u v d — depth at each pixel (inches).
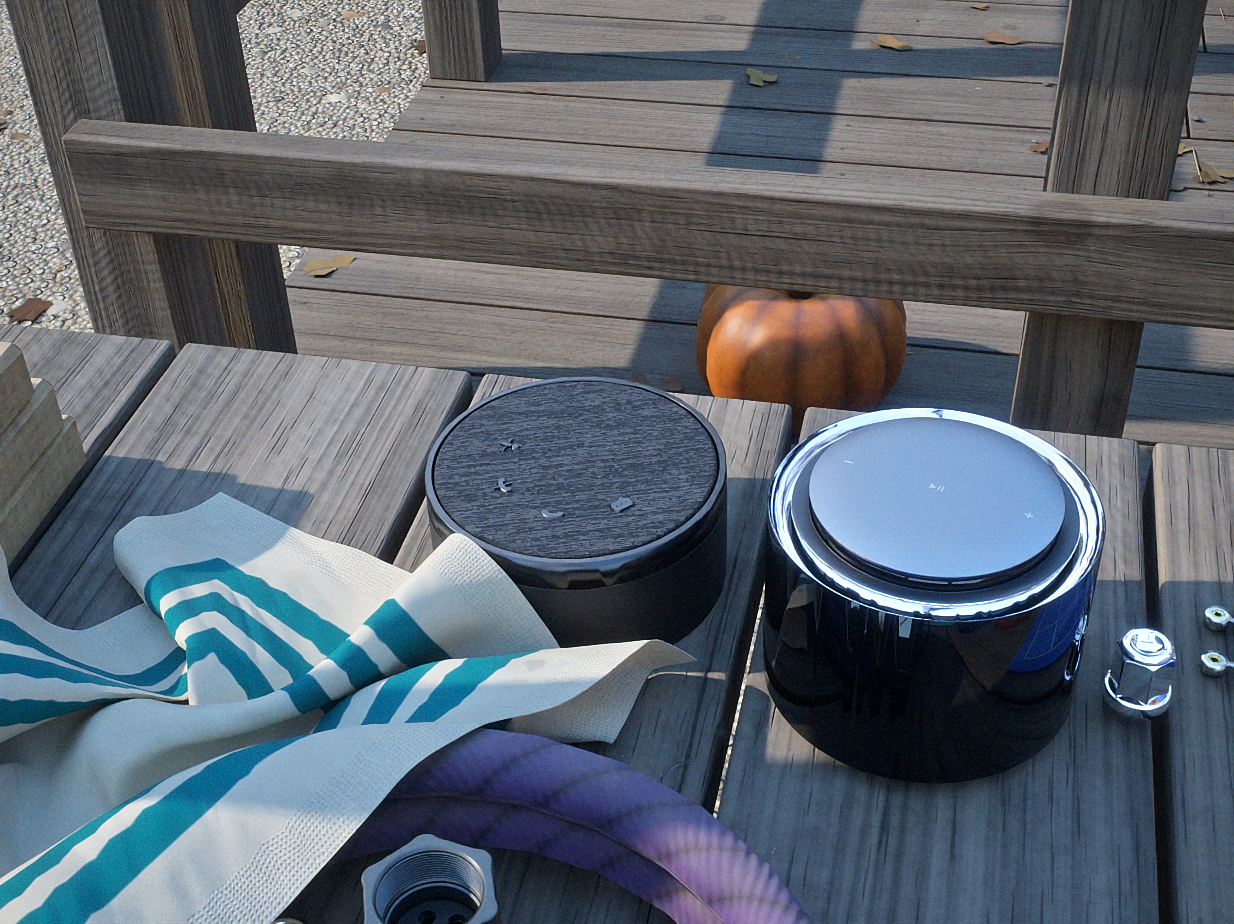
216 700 24.20
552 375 73.58
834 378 65.93
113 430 30.91
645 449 26.04
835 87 95.10
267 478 29.32
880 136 90.27
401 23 104.60
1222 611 25.46
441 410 30.74
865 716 22.46
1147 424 69.28
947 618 21.48
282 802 19.98
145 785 23.02
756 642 25.73
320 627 26.01
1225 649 25.20
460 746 20.73
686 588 25.19
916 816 22.89
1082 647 23.06
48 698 23.03
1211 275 49.50
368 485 29.07
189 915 18.95
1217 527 27.41
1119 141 49.18
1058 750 23.74
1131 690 23.60
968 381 72.12
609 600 24.51
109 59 55.22
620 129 92.00
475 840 21.40
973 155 88.21
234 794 19.99
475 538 24.52
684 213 52.20
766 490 28.58
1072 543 22.11
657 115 93.18
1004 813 22.88
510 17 104.51
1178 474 28.52
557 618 24.67
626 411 26.85
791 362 65.64
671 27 102.46
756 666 25.27
